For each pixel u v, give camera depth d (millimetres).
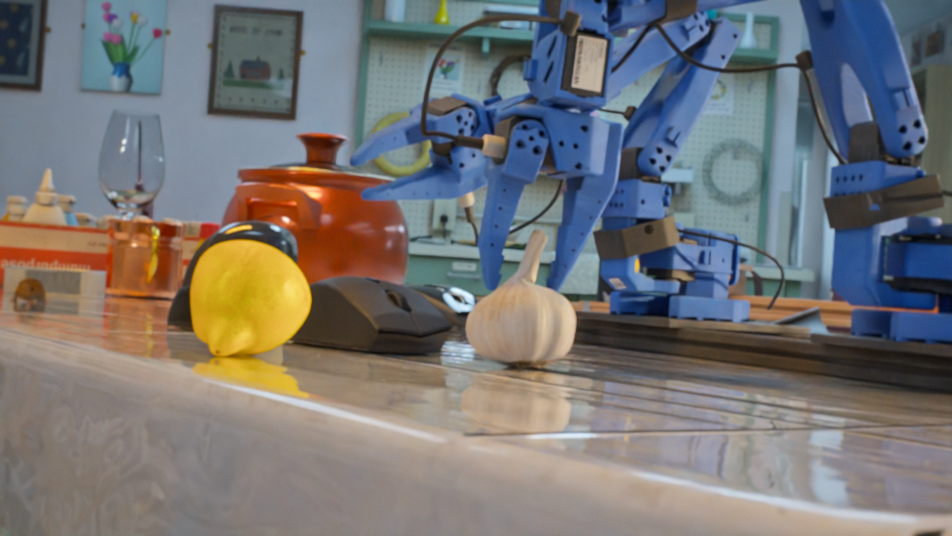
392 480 381
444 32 4721
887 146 737
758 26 4910
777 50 4769
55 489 600
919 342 733
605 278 991
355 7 4884
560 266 697
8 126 4826
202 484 480
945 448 422
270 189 1326
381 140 880
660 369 761
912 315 730
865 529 254
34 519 619
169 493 501
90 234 1643
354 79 4880
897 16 6682
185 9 4859
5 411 669
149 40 4832
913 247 752
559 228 709
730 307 970
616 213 971
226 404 471
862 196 735
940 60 6573
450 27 4722
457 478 356
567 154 680
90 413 575
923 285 756
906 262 753
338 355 690
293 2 4875
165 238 1484
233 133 4859
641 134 1005
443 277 4217
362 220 1370
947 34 6504
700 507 286
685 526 288
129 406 541
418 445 373
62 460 596
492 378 598
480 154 905
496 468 344
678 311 957
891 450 405
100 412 566
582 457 338
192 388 496
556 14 706
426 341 731
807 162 8386
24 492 635
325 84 4875
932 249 751
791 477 326
